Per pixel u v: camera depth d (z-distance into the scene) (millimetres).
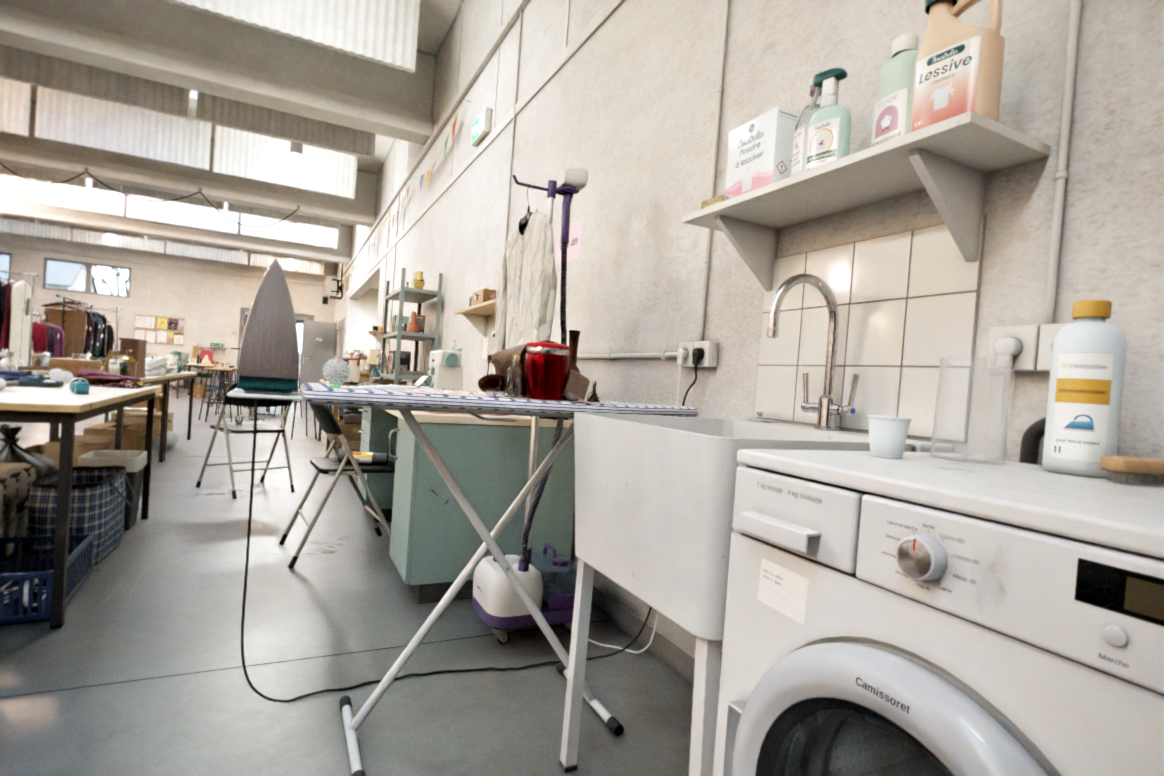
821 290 1404
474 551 2491
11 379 2592
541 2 3511
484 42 4585
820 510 744
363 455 3012
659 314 2208
